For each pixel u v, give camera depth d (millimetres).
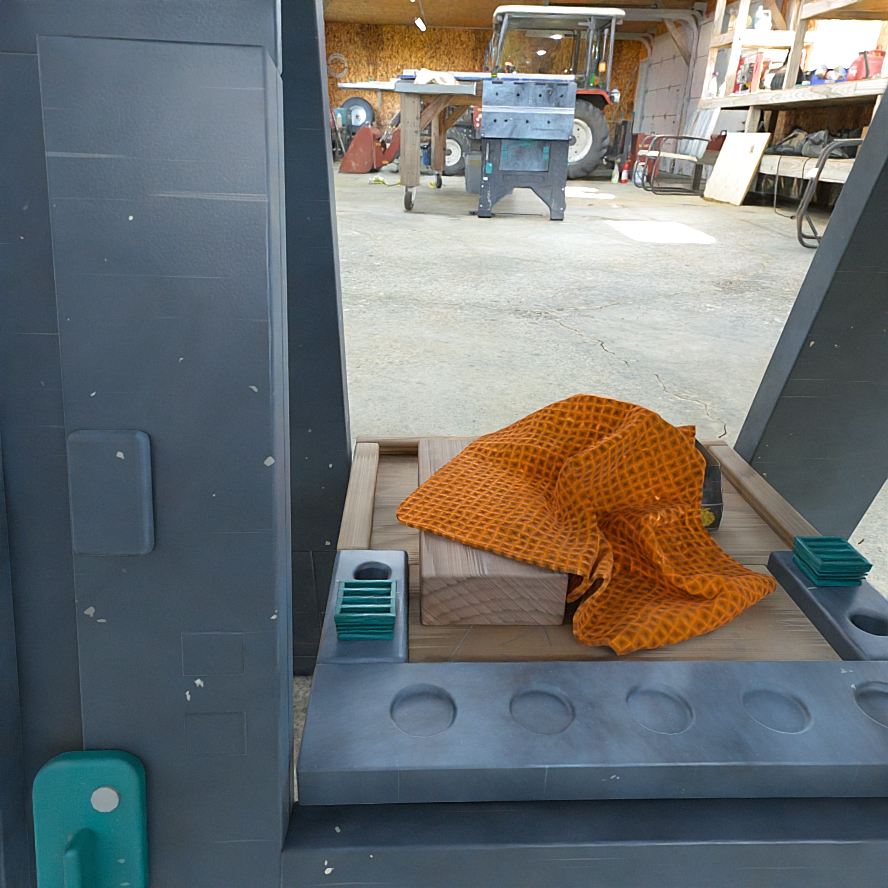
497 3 11835
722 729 338
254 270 266
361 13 13382
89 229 261
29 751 310
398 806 331
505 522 453
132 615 283
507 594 414
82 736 310
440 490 497
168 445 274
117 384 270
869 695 368
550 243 4145
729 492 596
